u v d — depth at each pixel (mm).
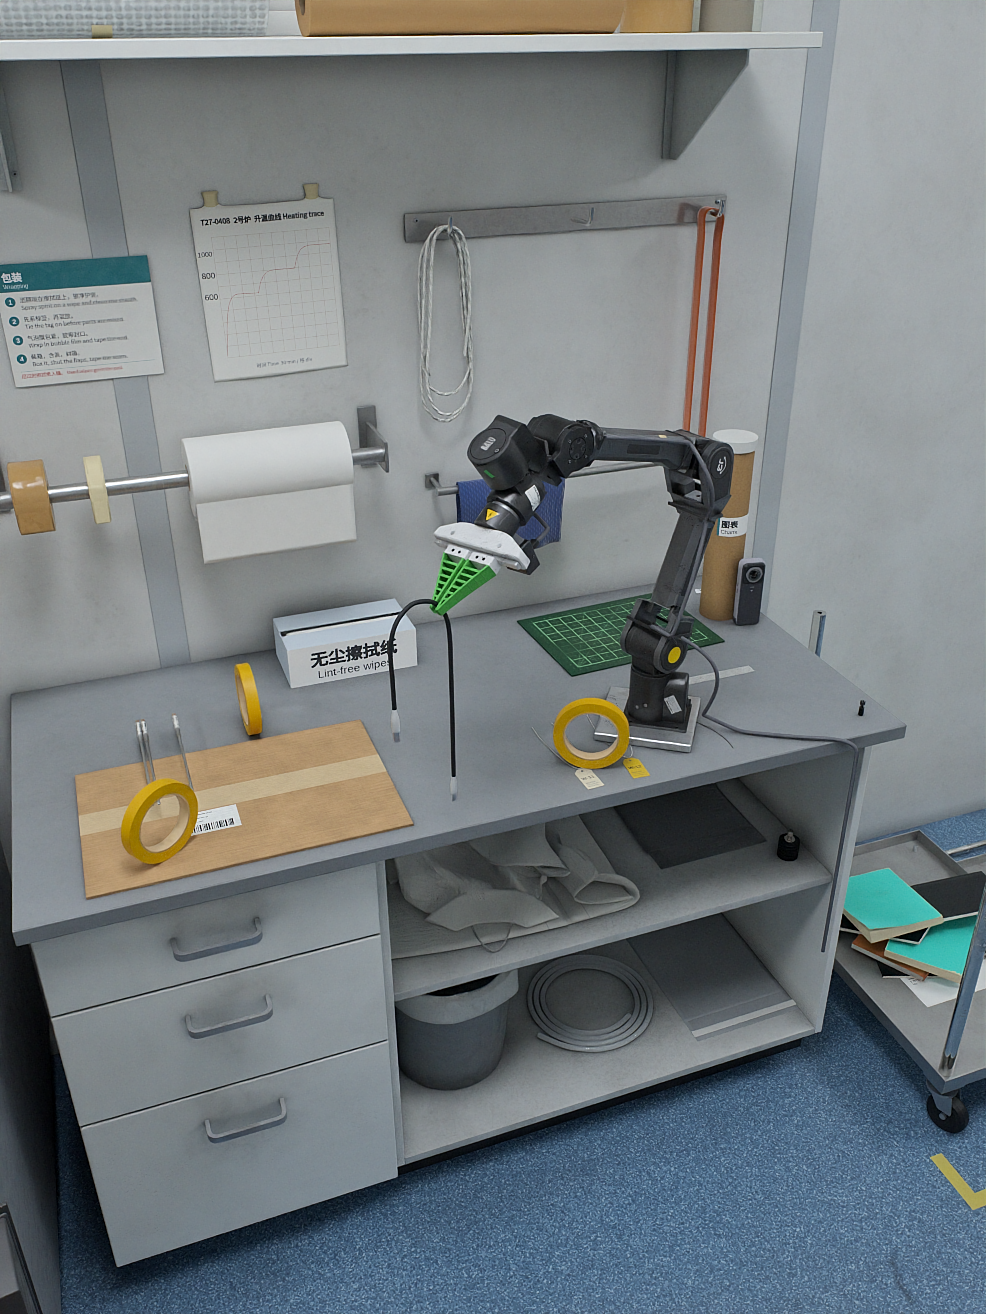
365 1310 1791
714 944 2345
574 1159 2027
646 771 1671
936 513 2412
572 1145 2052
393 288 1800
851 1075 2185
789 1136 2066
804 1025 2155
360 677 1918
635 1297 1807
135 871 1475
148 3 1367
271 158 1655
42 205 1580
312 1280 1835
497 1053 2049
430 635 2048
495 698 1856
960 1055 2070
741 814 2150
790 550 2319
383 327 1823
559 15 1498
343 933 1615
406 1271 1847
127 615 1889
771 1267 1849
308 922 1584
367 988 1678
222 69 1582
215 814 1581
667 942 2351
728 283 2001
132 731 1775
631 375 2015
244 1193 1782
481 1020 1950
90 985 1503
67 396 1703
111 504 1798
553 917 1887
